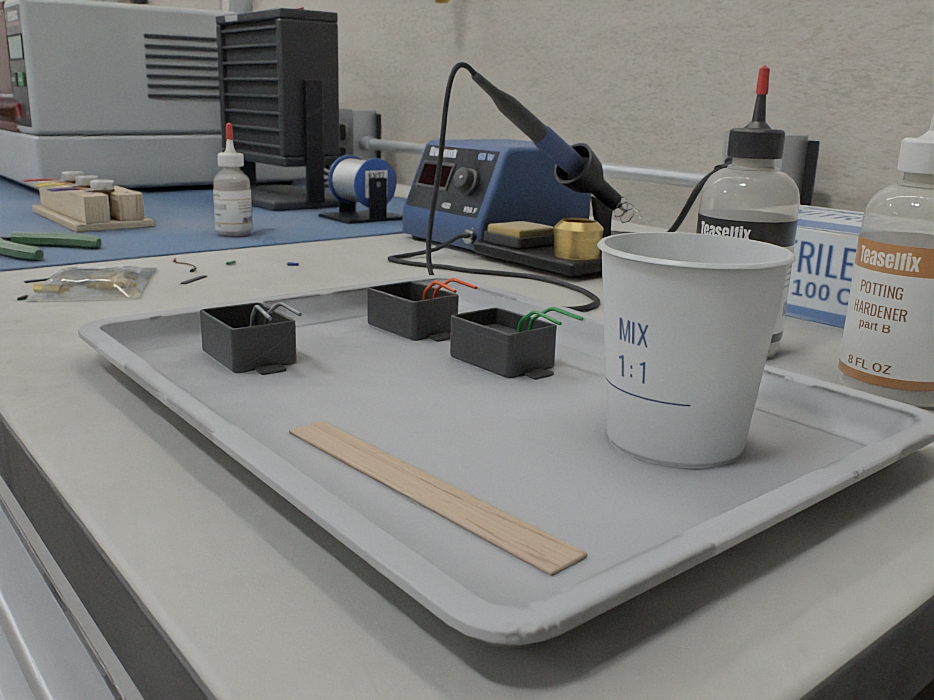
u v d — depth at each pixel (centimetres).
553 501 31.1
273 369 44.2
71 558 31.4
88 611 30.6
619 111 110.5
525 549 27.3
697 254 37.7
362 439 36.1
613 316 34.0
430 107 140.9
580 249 70.9
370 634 23.8
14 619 52.3
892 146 84.5
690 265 30.8
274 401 40.2
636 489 32.2
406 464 33.4
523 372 44.9
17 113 114.1
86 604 30.7
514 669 22.5
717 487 32.5
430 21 137.3
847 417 38.4
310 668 22.3
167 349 47.7
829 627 24.6
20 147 115.9
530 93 122.5
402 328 51.2
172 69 117.6
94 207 86.7
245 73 109.8
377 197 97.9
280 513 30.4
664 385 32.9
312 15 101.6
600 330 49.6
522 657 23.0
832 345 53.9
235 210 85.0
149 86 116.1
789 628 24.5
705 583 26.7
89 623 33.4
